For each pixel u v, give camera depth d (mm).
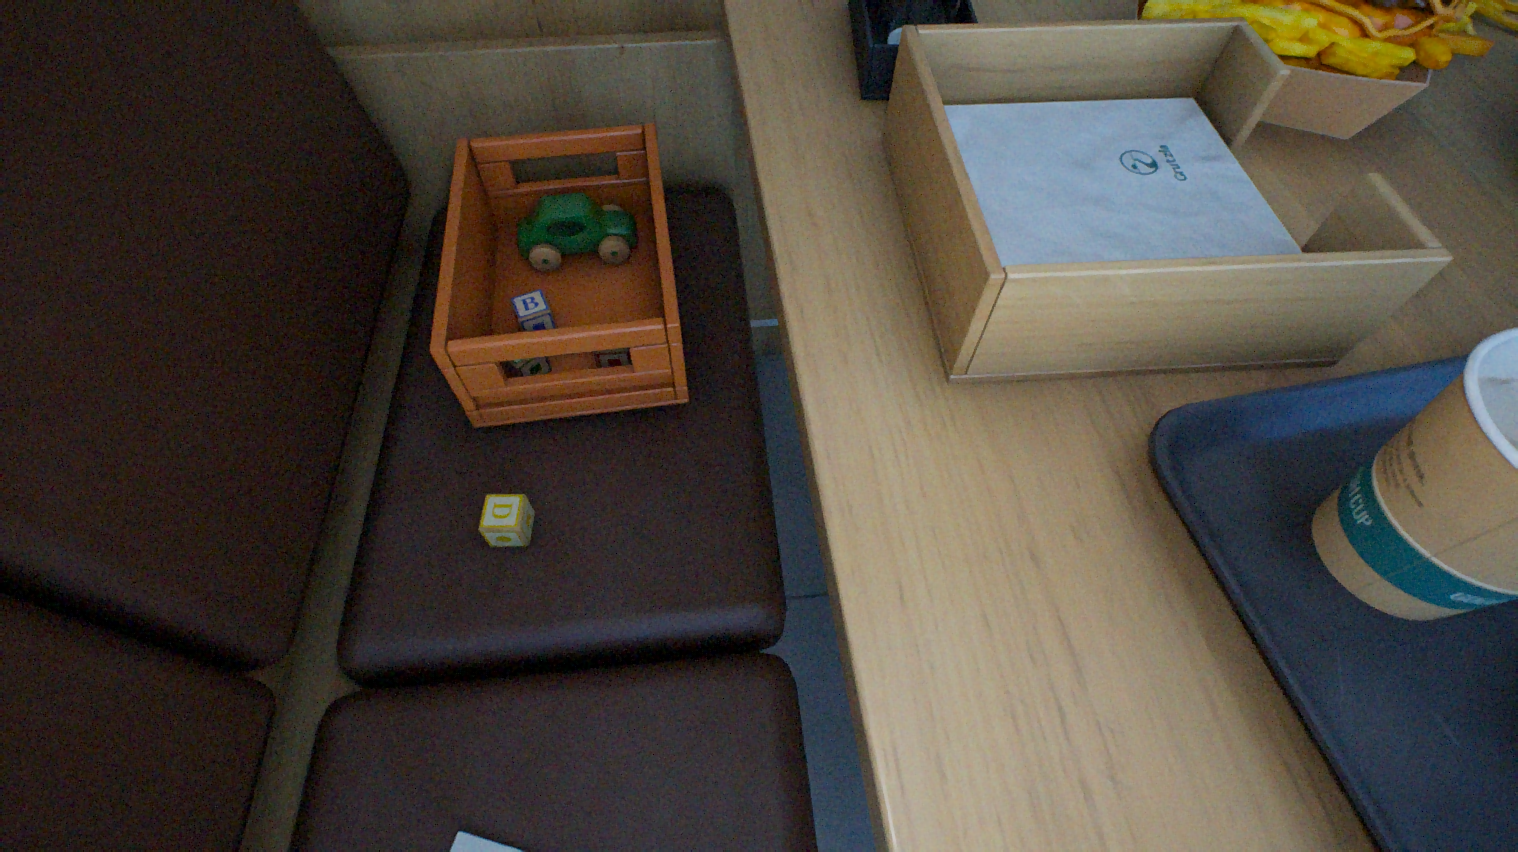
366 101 743
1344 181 418
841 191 409
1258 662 262
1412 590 252
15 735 335
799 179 415
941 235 330
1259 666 261
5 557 349
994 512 295
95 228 413
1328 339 321
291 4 633
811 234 389
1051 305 290
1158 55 395
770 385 1255
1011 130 395
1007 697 254
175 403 450
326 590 657
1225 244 345
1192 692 256
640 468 638
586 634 558
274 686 591
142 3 470
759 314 1199
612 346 585
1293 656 259
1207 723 250
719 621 565
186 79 498
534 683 537
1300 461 306
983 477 305
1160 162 381
